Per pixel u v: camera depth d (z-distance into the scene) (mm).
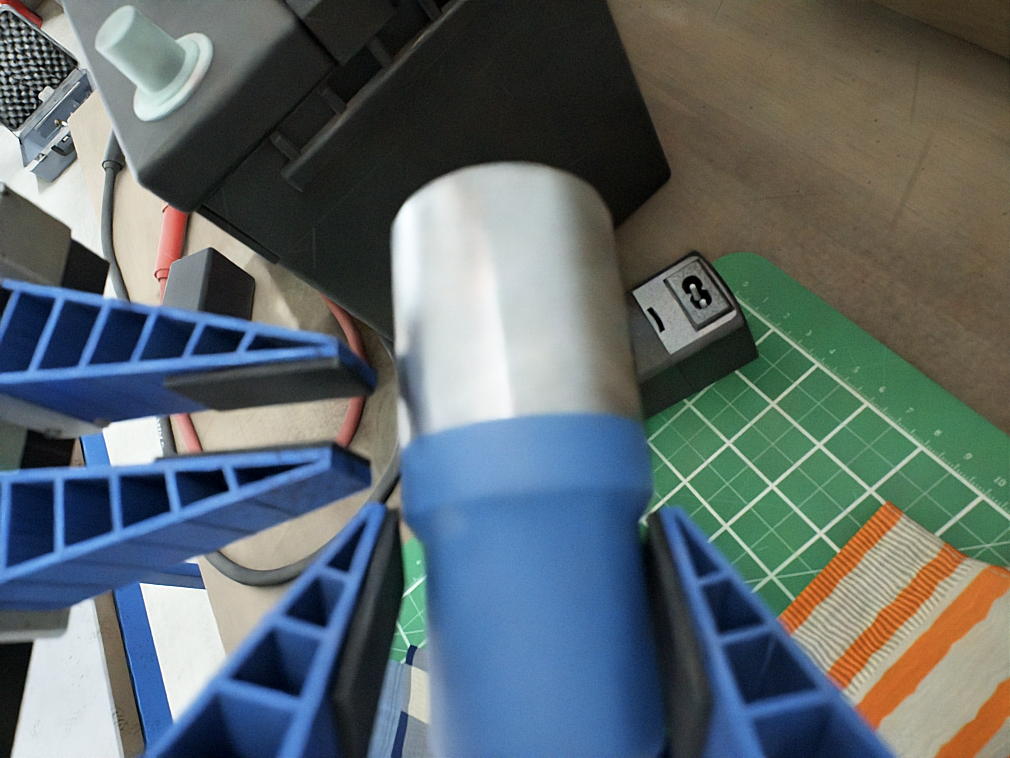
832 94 329
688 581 82
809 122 329
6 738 129
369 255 276
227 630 375
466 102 252
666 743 238
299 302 451
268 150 223
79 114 735
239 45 206
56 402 123
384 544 91
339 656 73
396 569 96
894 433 258
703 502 281
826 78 334
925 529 241
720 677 68
